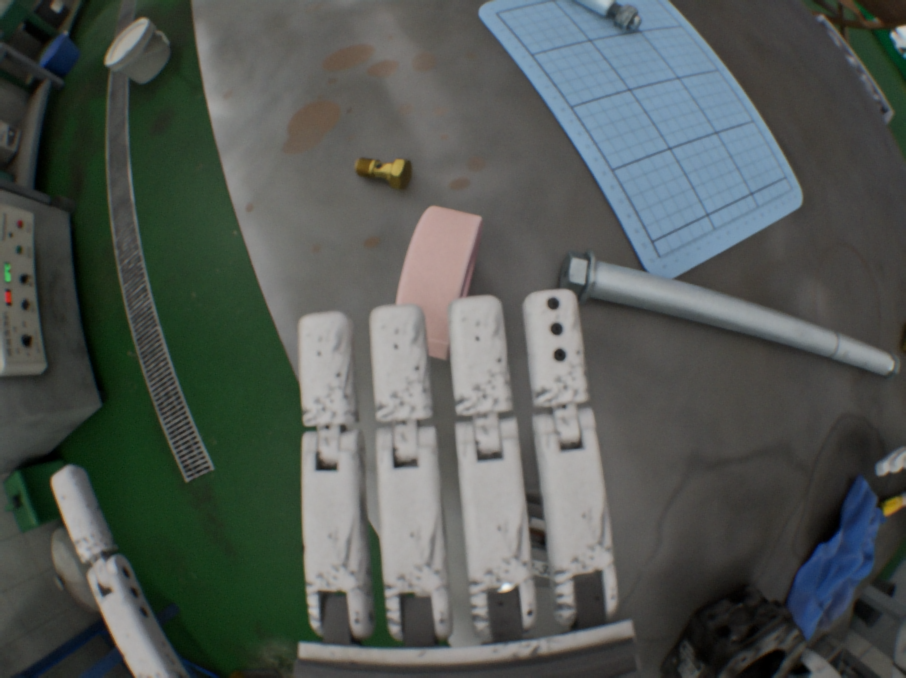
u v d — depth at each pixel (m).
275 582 1.082
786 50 0.225
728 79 0.225
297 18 0.243
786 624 0.153
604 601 0.080
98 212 1.139
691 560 0.224
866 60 1.003
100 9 1.215
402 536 0.089
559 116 0.230
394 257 0.235
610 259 0.230
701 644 0.192
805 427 0.222
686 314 0.208
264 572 1.084
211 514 1.094
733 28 0.228
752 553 0.222
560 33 0.231
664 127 0.227
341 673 0.063
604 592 0.081
